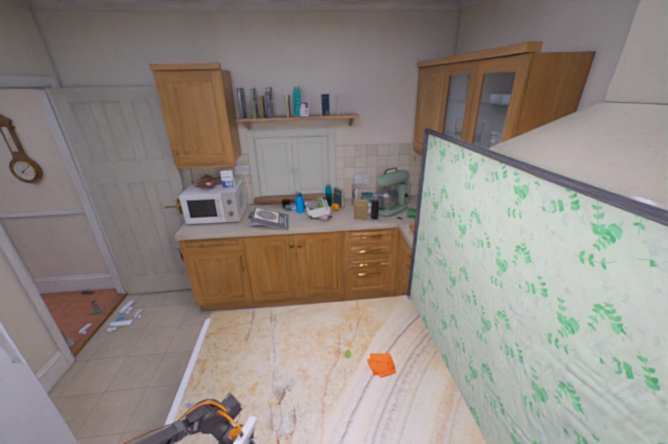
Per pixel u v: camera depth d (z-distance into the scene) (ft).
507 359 3.256
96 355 7.862
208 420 2.886
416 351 5.083
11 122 8.064
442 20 8.013
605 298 2.133
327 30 7.868
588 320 2.274
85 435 6.076
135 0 7.124
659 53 2.943
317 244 8.380
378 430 3.932
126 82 7.936
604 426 2.212
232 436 3.032
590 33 4.442
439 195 4.700
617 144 3.035
